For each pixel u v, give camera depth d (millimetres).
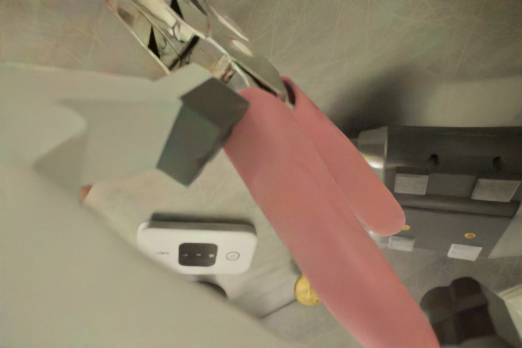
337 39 154
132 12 81
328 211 59
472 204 153
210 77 57
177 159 56
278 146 62
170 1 70
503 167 134
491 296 64
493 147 136
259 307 343
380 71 170
